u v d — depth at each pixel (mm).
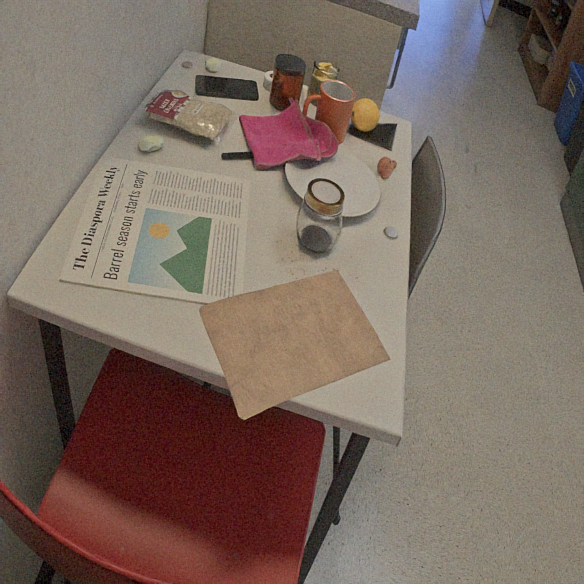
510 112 3425
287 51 1517
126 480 935
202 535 909
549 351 2062
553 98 3574
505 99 3545
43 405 995
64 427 991
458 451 1684
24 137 727
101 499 899
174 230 903
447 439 1705
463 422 1760
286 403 755
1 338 785
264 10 1461
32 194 789
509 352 2011
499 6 5086
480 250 2377
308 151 1084
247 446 1027
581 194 2543
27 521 531
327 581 1350
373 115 1187
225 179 1017
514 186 2811
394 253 990
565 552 1517
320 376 781
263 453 1021
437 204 1074
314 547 1047
